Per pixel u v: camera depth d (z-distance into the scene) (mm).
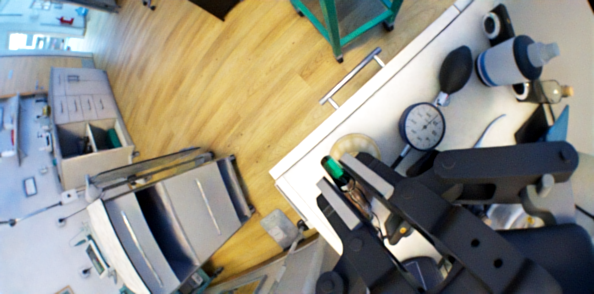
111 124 1565
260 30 1000
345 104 265
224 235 890
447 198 54
